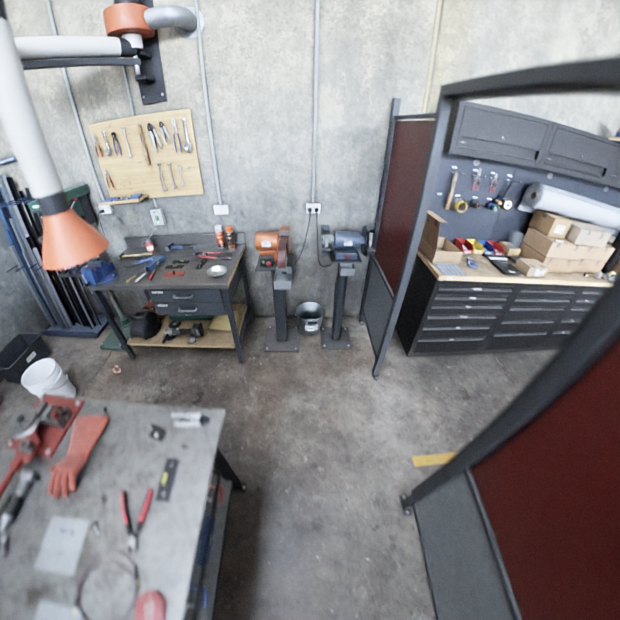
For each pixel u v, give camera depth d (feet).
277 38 4.311
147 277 5.814
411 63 4.549
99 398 6.237
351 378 7.059
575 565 1.203
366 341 8.226
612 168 4.763
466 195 6.307
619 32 3.358
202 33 4.172
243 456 5.301
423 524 3.640
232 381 6.939
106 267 5.595
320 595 3.314
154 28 3.674
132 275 5.905
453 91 2.774
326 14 4.019
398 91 4.936
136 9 3.260
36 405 2.982
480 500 2.426
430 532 3.382
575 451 1.447
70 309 8.224
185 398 6.439
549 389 1.701
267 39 4.319
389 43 4.326
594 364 1.499
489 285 5.973
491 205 6.211
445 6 3.764
